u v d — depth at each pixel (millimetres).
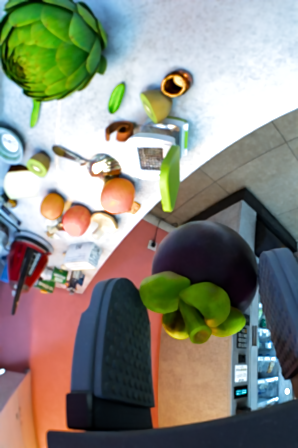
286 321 65
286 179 1278
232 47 112
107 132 167
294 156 1080
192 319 73
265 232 1342
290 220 1749
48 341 758
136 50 78
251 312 1230
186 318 74
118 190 277
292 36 99
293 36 98
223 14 63
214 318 77
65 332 875
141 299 76
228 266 82
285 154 1067
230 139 263
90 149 206
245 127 243
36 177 190
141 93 134
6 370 452
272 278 71
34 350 659
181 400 1166
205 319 78
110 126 169
